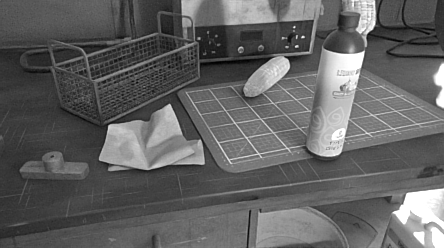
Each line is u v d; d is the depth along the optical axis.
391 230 1.143
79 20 1.030
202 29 0.843
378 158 0.571
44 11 1.003
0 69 0.874
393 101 0.731
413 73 0.859
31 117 0.679
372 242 1.339
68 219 0.468
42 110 0.703
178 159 0.539
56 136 0.624
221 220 0.565
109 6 1.030
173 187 0.510
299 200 0.538
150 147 0.579
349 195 0.553
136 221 0.495
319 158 0.560
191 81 0.805
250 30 0.866
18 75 0.845
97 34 1.058
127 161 0.535
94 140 0.613
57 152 0.531
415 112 0.692
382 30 1.152
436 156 0.577
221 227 0.573
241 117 0.675
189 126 0.653
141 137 0.592
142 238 0.550
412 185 0.569
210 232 0.573
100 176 0.531
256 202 0.523
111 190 0.505
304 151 0.581
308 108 0.705
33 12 0.999
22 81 0.817
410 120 0.666
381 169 0.548
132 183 0.518
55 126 0.652
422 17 1.247
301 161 0.563
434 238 1.052
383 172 0.543
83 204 0.482
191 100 0.734
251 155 0.571
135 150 0.542
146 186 0.512
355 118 0.672
